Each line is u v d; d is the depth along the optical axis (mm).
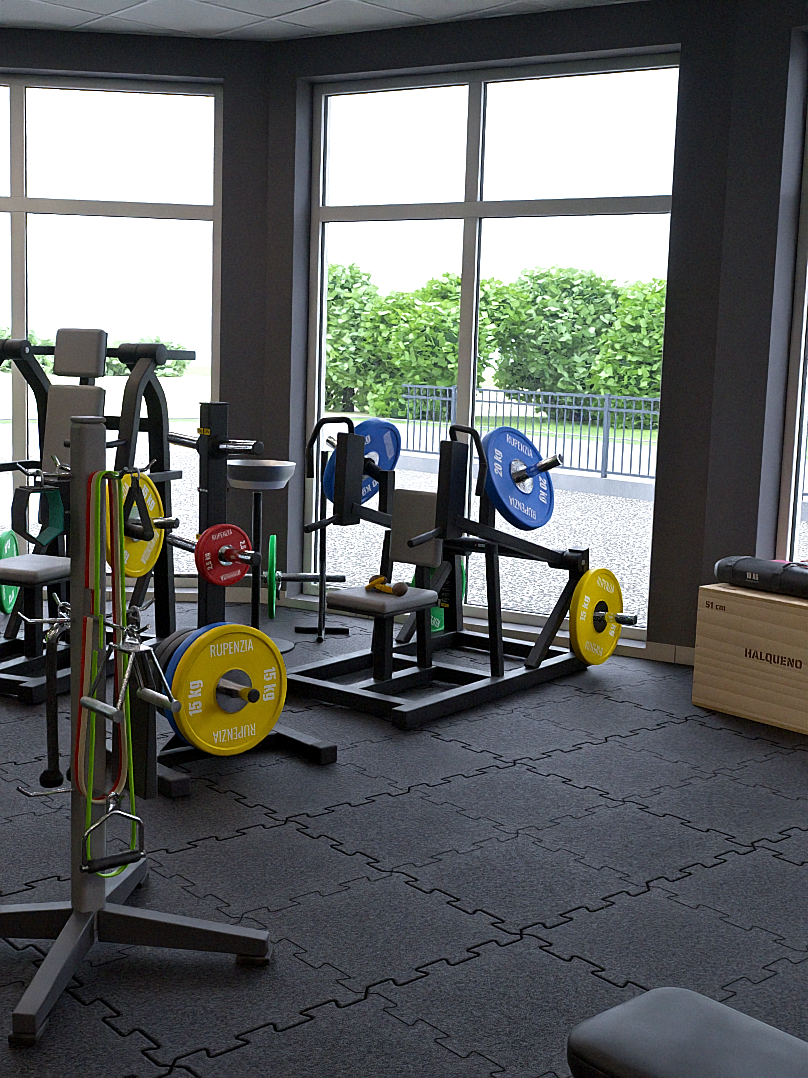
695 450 6193
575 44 6283
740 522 6056
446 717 5237
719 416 6106
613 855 3818
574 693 5687
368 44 6835
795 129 5807
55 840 3792
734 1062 1827
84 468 2920
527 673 5698
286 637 6625
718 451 6123
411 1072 2620
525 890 3543
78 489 2931
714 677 5471
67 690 5407
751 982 3054
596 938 3261
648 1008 1977
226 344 7331
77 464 2927
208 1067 2614
